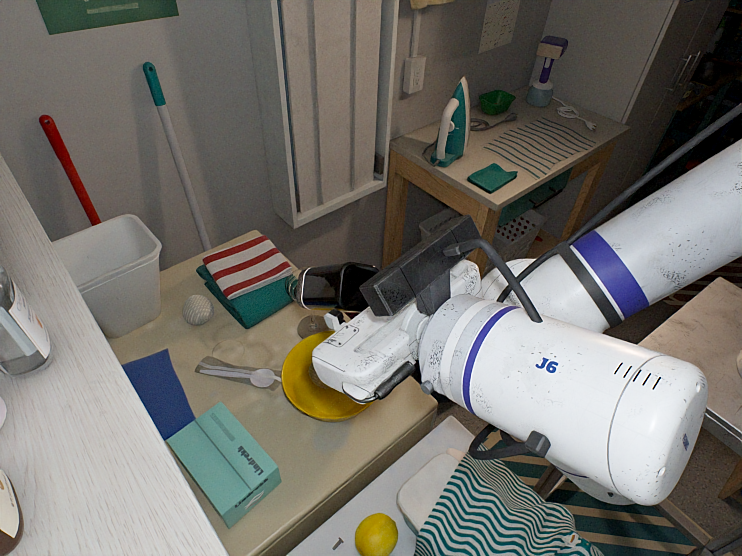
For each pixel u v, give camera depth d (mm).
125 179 1243
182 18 1117
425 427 942
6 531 359
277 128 1352
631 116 2025
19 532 375
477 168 1711
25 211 685
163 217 1380
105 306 903
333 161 1555
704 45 2131
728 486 1734
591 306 475
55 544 379
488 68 2005
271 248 1113
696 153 3618
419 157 1754
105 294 883
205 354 973
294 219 1554
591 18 1939
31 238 643
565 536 666
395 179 1925
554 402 316
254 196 1559
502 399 346
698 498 1756
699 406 306
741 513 1722
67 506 400
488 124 1947
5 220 669
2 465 423
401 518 757
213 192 1446
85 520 392
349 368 418
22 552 374
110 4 1009
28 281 586
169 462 429
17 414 458
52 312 551
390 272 374
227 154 1403
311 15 1212
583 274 475
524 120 1996
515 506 722
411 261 384
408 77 1683
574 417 306
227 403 894
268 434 852
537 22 2052
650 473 278
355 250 2108
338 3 1244
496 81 2096
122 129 1168
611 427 290
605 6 1880
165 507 402
